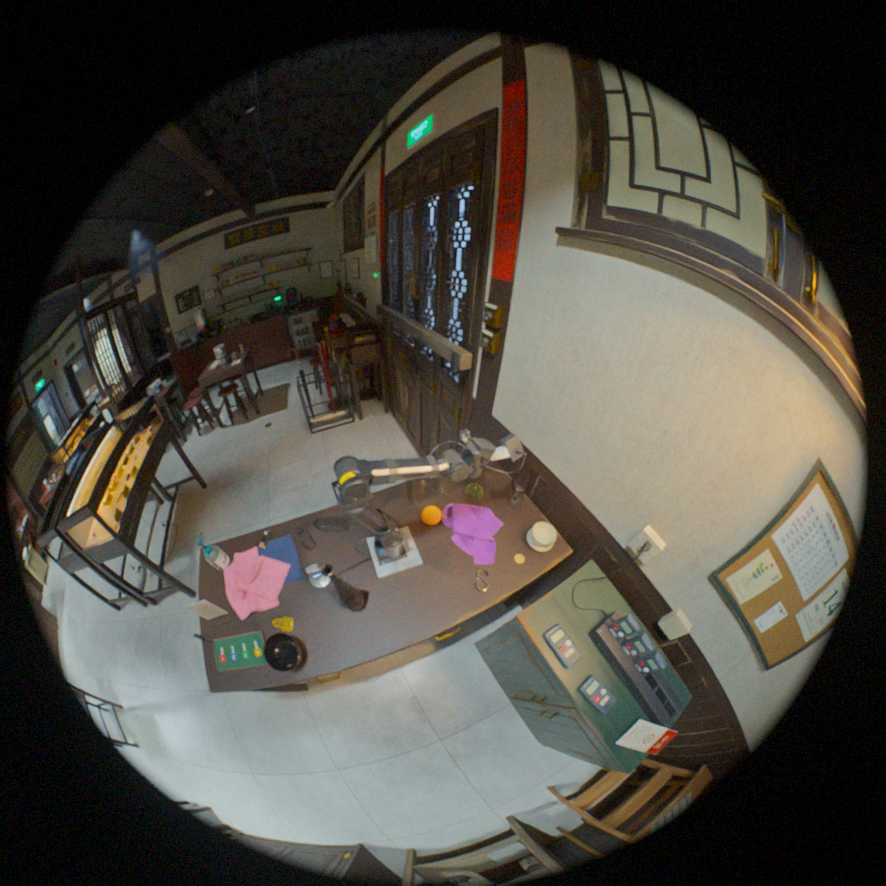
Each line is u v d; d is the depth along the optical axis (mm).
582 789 415
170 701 510
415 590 751
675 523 478
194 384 3190
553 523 959
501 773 625
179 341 2903
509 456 725
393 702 961
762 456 235
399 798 500
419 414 1991
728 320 234
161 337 3541
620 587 682
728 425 308
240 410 2867
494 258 765
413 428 2267
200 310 2692
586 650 533
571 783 478
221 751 426
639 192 253
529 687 663
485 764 681
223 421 2688
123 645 575
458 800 498
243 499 1855
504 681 891
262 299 3404
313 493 1965
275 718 757
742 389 256
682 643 425
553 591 680
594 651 526
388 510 972
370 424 2655
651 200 243
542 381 809
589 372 630
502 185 549
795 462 150
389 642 625
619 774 350
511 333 860
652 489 535
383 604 711
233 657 489
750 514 270
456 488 1064
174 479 1922
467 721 890
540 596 1165
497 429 1140
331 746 710
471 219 754
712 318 268
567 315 622
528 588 1106
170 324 2603
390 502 1000
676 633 432
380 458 2291
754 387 227
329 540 860
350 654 586
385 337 2247
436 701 978
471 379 1180
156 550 1318
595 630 542
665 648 486
